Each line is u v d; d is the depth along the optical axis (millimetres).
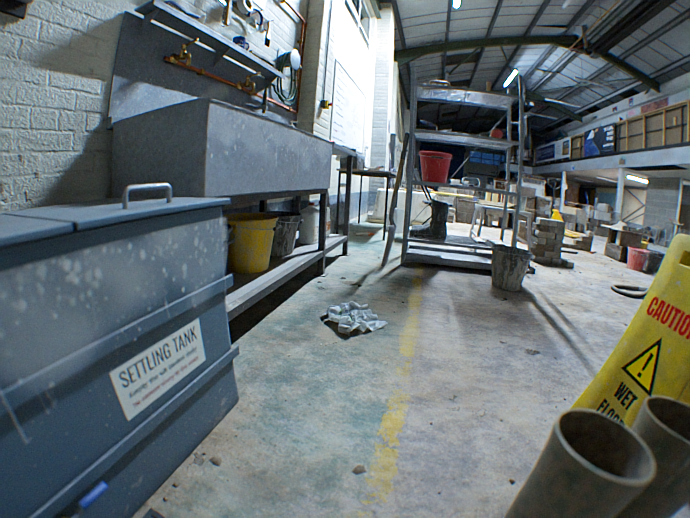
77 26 571
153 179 806
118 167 845
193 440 564
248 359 1010
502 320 1413
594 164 8443
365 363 1050
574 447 283
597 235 6066
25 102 498
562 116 12741
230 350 730
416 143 24776
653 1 2858
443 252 2671
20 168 536
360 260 2463
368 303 1606
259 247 1408
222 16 1215
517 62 8893
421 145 24799
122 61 800
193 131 734
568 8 4792
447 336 1261
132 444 377
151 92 999
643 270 2602
